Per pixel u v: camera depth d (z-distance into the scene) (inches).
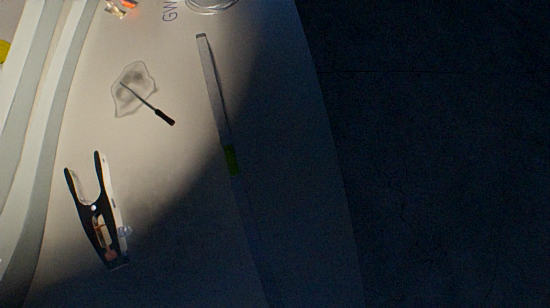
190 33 20.26
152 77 18.38
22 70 15.86
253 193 16.13
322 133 18.11
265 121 17.99
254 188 16.25
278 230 15.46
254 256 12.99
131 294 12.90
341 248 15.39
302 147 17.58
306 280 14.49
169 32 20.14
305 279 14.51
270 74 19.45
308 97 19.06
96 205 13.60
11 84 15.29
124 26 20.09
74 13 18.38
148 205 15.09
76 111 16.71
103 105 17.14
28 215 12.47
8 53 16.22
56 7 19.75
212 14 21.30
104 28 19.87
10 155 14.28
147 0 21.53
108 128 16.56
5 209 12.31
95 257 13.36
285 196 16.27
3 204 13.54
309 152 17.50
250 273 14.35
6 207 12.35
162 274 13.67
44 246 13.09
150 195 15.33
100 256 12.61
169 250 14.27
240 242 14.96
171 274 13.75
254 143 17.32
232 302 13.58
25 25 17.37
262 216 15.67
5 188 13.74
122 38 19.56
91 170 15.34
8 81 15.35
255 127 17.75
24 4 20.09
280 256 14.90
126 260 13.23
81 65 18.22
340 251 15.32
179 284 13.59
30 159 13.51
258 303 13.71
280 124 18.02
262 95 18.71
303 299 14.03
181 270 13.93
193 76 18.73
